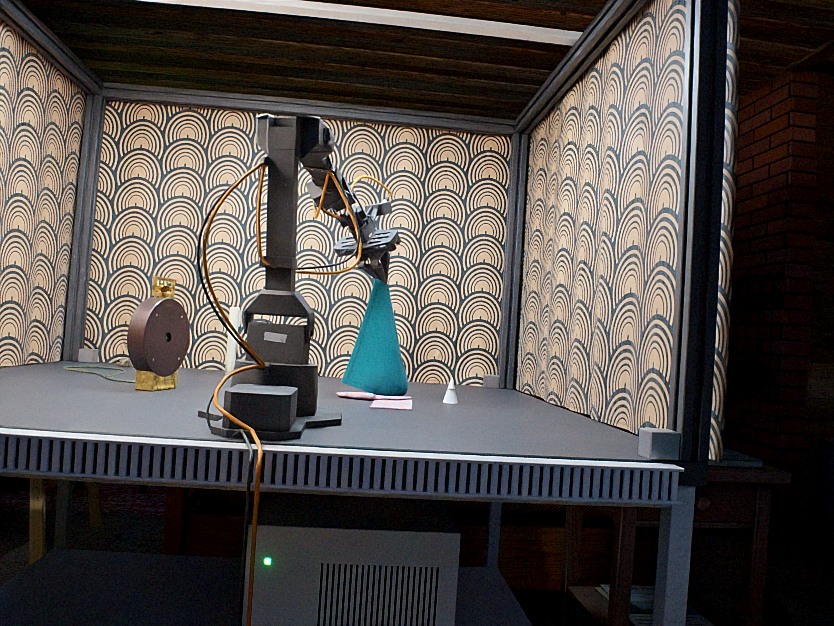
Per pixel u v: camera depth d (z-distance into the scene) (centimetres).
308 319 95.1
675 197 97.1
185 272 182.5
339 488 73.9
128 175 181.3
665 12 104.5
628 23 120.0
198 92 178.6
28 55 145.7
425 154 189.4
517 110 392.7
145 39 320.9
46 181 159.4
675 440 81.3
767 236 318.1
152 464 72.3
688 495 82.1
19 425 74.3
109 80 380.9
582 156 142.7
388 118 183.6
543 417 120.2
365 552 110.8
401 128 188.7
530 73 334.5
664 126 102.3
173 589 151.7
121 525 263.6
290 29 301.8
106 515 275.0
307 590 109.7
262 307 95.7
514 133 187.3
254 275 183.8
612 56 126.3
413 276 187.5
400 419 104.4
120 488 318.5
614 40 125.5
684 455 81.2
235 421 76.5
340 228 186.8
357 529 110.9
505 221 191.0
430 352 188.7
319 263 185.7
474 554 200.9
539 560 203.0
